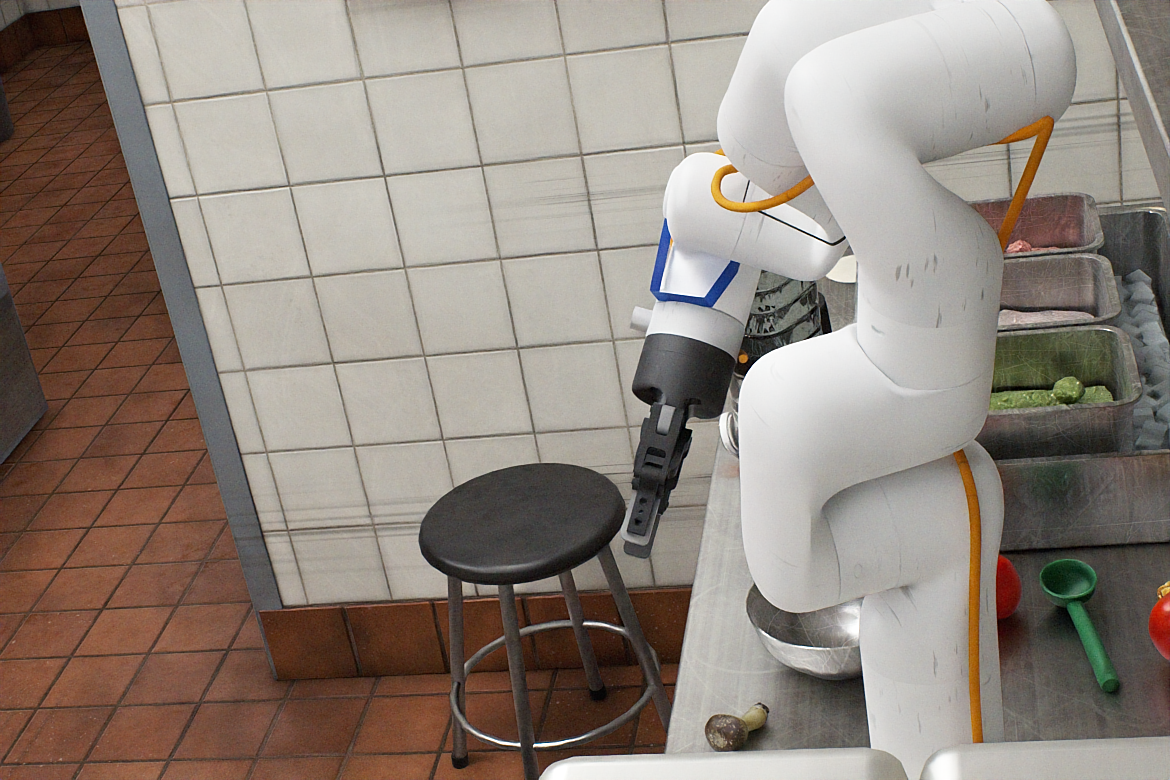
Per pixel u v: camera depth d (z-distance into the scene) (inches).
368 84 105.94
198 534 148.49
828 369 43.44
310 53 105.62
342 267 111.81
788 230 54.20
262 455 119.24
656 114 103.97
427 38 104.05
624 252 108.30
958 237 40.57
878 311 42.52
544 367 112.79
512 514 104.96
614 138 105.05
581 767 4.68
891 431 43.45
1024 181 42.49
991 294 42.03
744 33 100.94
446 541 103.72
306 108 107.27
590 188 106.74
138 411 171.89
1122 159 100.80
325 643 125.34
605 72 103.29
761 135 47.55
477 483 109.19
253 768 118.96
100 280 205.17
